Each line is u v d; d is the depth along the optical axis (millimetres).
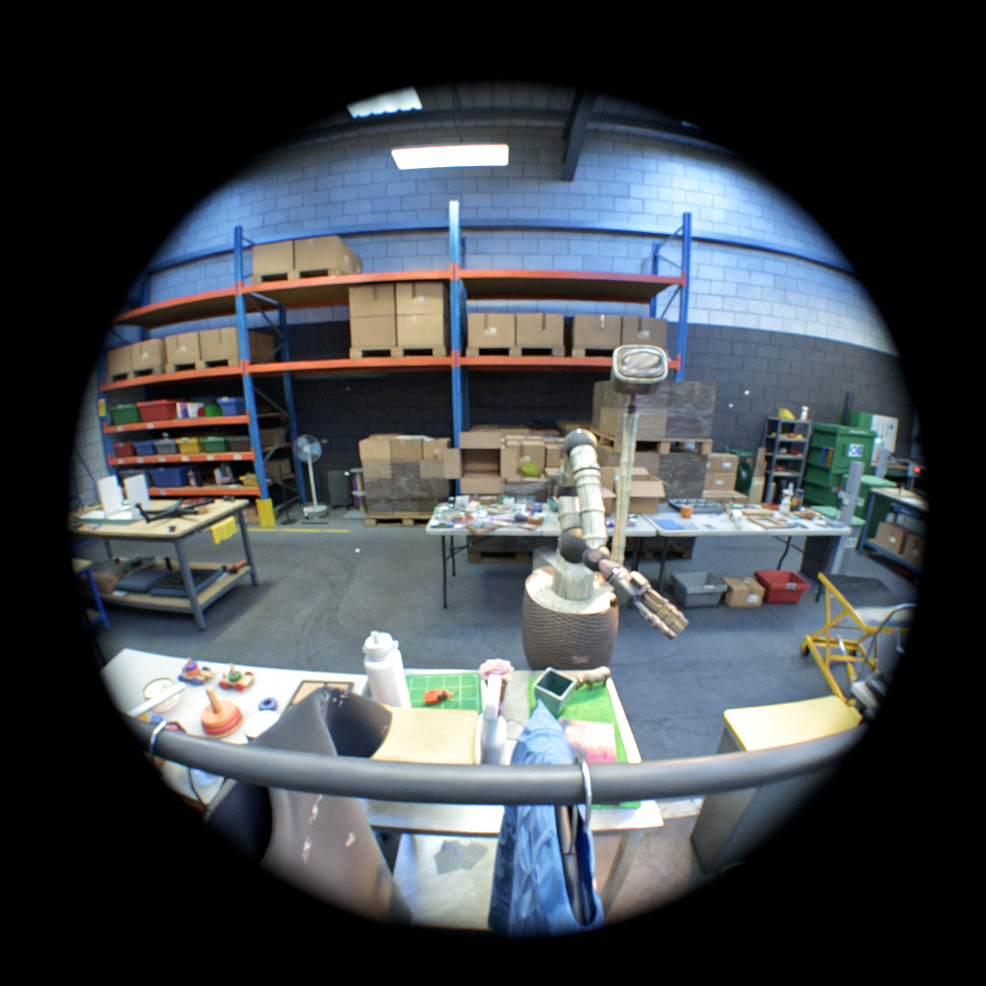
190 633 2685
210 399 5264
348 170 4862
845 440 5201
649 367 1154
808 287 5221
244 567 3372
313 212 5044
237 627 2811
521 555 4028
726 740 1173
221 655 2471
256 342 4957
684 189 4887
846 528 2889
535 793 210
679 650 2606
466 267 5301
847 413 5313
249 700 1066
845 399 5314
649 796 209
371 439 5121
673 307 5414
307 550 4343
